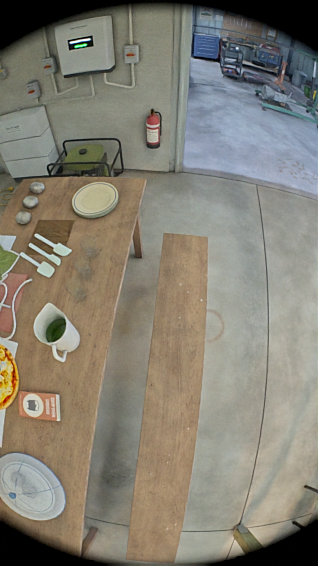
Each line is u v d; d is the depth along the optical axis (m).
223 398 1.603
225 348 1.756
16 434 0.834
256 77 4.077
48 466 0.783
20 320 1.060
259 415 1.536
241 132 2.954
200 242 1.591
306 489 1.205
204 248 1.572
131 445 1.466
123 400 1.605
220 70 4.496
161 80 1.544
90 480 1.332
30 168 2.307
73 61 1.246
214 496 1.274
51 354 0.999
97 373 0.971
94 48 1.150
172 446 1.093
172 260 1.536
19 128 1.806
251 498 1.239
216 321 1.842
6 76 1.350
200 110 3.219
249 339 1.780
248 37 4.059
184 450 1.082
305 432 1.442
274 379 1.644
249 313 1.865
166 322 1.375
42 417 0.846
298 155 2.803
